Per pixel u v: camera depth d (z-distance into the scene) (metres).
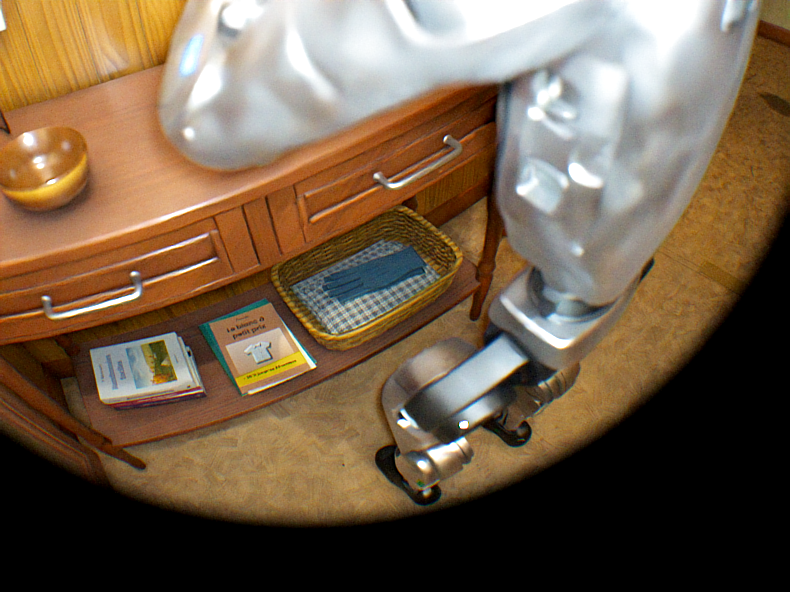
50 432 0.500
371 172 0.602
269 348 0.805
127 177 0.510
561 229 0.214
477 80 0.160
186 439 0.700
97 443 0.507
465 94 0.611
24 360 0.716
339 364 0.757
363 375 0.871
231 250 0.519
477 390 0.282
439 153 0.648
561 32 0.130
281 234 0.549
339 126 0.202
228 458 0.652
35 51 0.692
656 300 0.799
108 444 0.532
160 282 0.480
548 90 0.223
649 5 0.144
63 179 0.423
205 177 0.503
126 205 0.463
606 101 0.179
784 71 1.424
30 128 0.622
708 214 0.979
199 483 0.573
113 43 0.754
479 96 0.660
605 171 0.186
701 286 0.756
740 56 0.163
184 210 0.455
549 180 0.232
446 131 0.654
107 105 0.674
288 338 0.829
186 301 0.954
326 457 0.649
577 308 0.276
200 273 0.507
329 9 0.170
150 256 0.467
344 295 0.883
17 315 0.400
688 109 0.146
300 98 0.187
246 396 0.692
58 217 0.442
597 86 0.182
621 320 0.796
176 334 0.853
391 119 0.566
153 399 0.649
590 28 0.136
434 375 0.313
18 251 0.386
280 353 0.791
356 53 0.164
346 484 0.567
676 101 0.146
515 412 0.548
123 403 0.625
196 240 0.490
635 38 0.153
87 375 0.712
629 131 0.164
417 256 0.957
